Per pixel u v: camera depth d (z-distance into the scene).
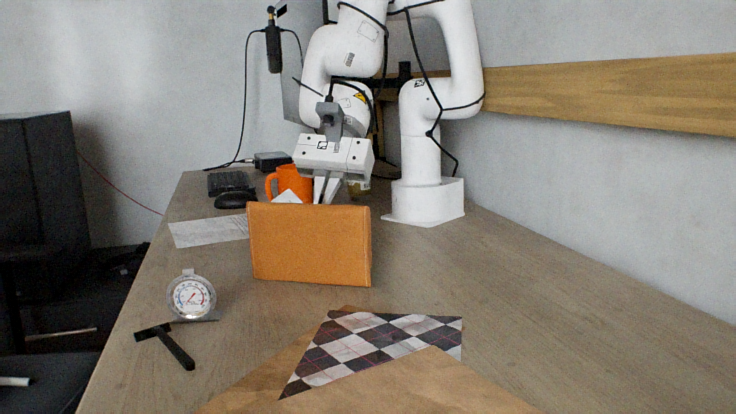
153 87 1.954
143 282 0.853
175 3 1.914
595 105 0.822
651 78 0.710
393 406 0.498
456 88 1.009
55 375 1.143
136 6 1.888
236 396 0.529
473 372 0.552
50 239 1.447
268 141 2.087
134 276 1.563
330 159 0.855
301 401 0.512
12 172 1.343
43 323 1.424
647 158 0.789
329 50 0.910
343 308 0.719
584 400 0.501
